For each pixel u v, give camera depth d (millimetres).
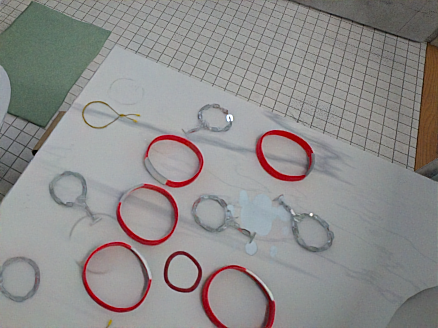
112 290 402
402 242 441
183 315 392
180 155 491
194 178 463
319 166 490
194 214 444
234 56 1752
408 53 1803
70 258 418
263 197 464
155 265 418
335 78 1704
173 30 1826
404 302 453
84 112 521
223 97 543
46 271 410
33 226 435
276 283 412
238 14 1902
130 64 569
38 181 465
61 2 1901
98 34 1767
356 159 497
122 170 477
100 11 1877
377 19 1835
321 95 1650
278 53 1772
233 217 450
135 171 476
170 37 1801
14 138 1482
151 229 438
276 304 401
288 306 401
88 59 1684
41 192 457
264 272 418
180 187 467
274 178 478
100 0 1920
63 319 386
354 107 1622
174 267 417
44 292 399
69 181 466
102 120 515
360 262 427
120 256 421
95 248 425
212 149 497
